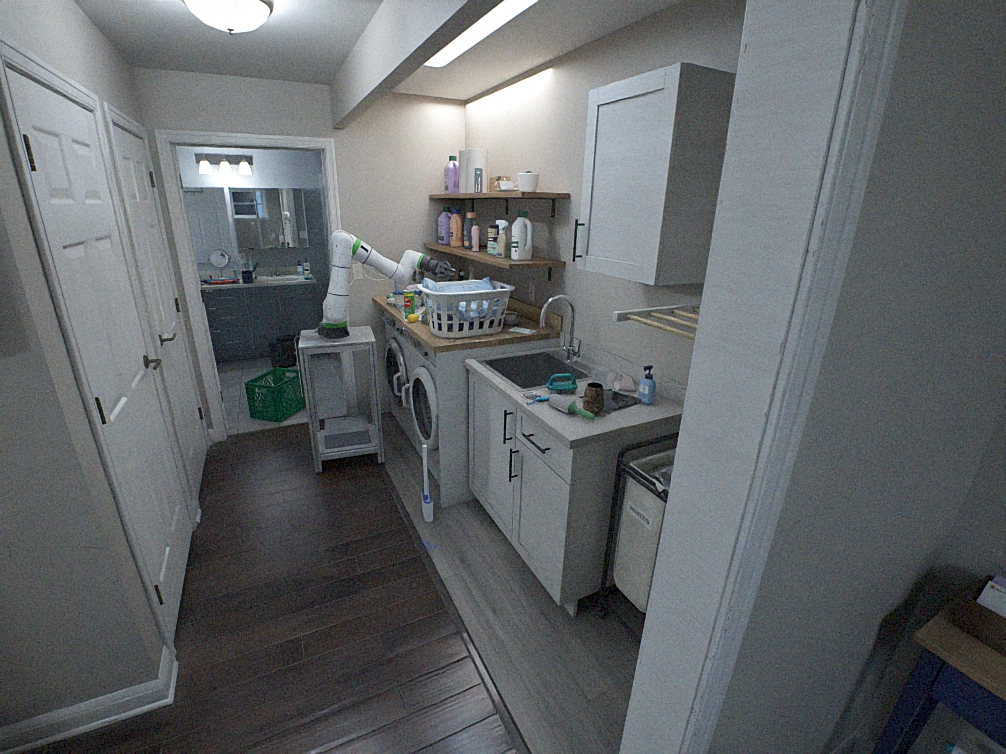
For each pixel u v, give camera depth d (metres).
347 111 2.595
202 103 2.750
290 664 1.764
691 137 1.459
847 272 0.558
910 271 0.631
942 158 0.580
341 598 2.078
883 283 0.606
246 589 2.107
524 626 1.959
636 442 1.819
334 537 2.461
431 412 2.658
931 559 1.174
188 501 2.419
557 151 2.497
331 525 2.553
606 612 1.999
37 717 1.421
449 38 1.391
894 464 0.829
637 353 2.162
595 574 1.975
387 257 3.550
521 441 2.051
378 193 3.374
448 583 2.179
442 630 1.932
